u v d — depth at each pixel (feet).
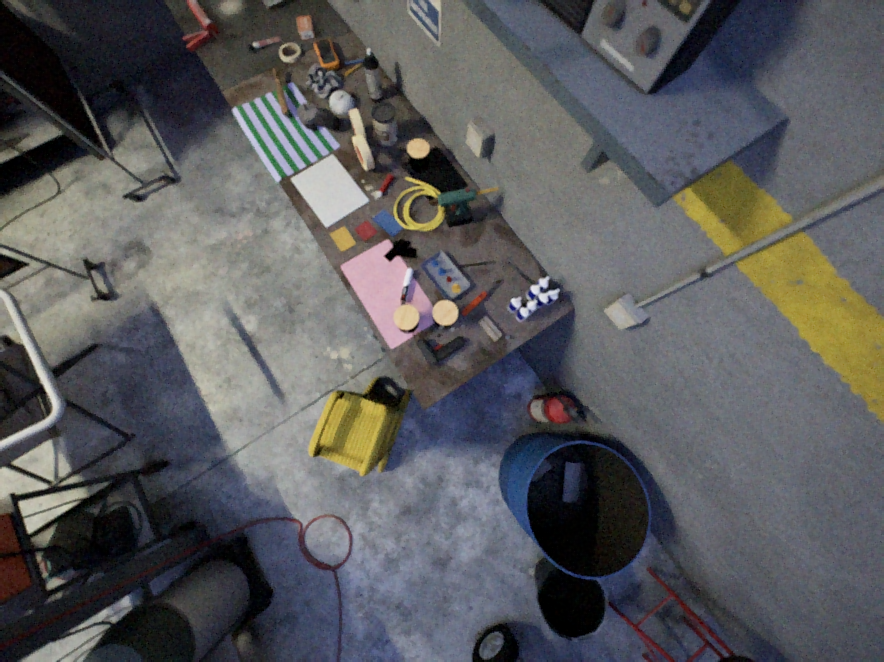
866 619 2.822
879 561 2.417
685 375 3.125
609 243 3.033
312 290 7.293
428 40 3.676
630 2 1.370
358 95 4.920
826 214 1.587
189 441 6.507
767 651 4.746
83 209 7.744
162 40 8.395
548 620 5.086
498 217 4.438
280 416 6.638
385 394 6.760
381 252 4.291
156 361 6.886
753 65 1.565
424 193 4.455
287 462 6.429
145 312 7.142
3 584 3.518
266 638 5.725
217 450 6.471
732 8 1.316
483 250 4.318
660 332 3.099
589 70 1.604
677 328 2.892
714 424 3.148
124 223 7.661
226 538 6.099
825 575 2.963
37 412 5.316
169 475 6.353
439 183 4.553
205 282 7.320
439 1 3.162
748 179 1.839
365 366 6.894
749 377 2.535
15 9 6.701
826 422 2.206
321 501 6.266
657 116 1.540
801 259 1.830
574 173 2.928
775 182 1.742
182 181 7.946
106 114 8.420
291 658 5.658
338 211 4.419
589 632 5.051
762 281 2.072
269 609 5.832
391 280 4.198
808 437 2.379
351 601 5.873
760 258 2.010
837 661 3.478
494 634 5.575
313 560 5.983
